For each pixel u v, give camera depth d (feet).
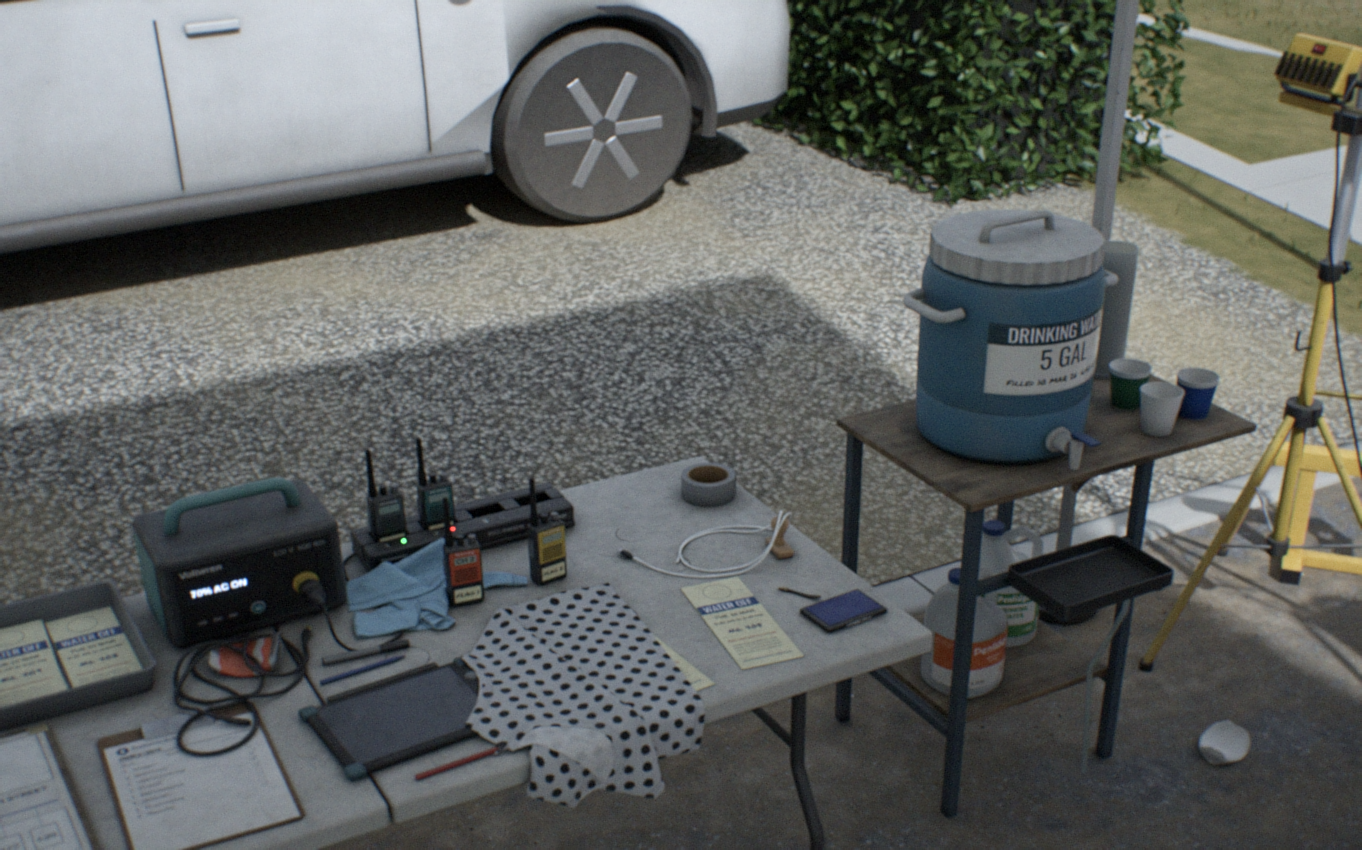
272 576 8.748
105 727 8.121
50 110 15.654
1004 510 11.825
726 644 8.731
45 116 15.651
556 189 18.805
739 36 19.380
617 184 19.196
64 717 8.200
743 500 10.210
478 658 8.580
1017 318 9.643
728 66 19.442
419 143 17.716
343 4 16.689
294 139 16.984
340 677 8.469
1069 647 11.469
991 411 9.966
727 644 8.730
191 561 8.496
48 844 7.287
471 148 18.057
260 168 16.940
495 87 17.871
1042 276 9.554
